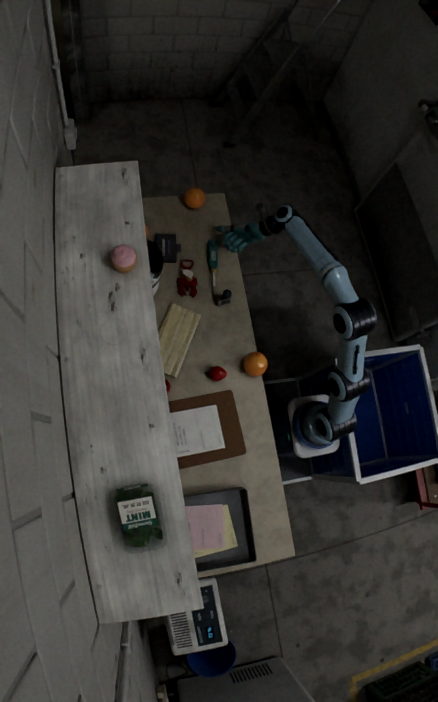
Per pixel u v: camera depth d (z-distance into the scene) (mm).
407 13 1961
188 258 1548
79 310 930
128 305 953
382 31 2229
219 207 1642
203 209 1627
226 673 1751
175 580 780
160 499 831
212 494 1295
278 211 1388
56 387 822
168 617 1405
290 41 2433
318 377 1947
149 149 2762
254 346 1483
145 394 897
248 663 1847
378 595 2074
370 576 2107
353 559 2128
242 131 2756
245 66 2576
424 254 2192
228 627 1906
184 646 1403
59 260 959
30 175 736
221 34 2443
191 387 1400
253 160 2878
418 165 2114
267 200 2784
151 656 1714
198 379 1413
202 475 1313
